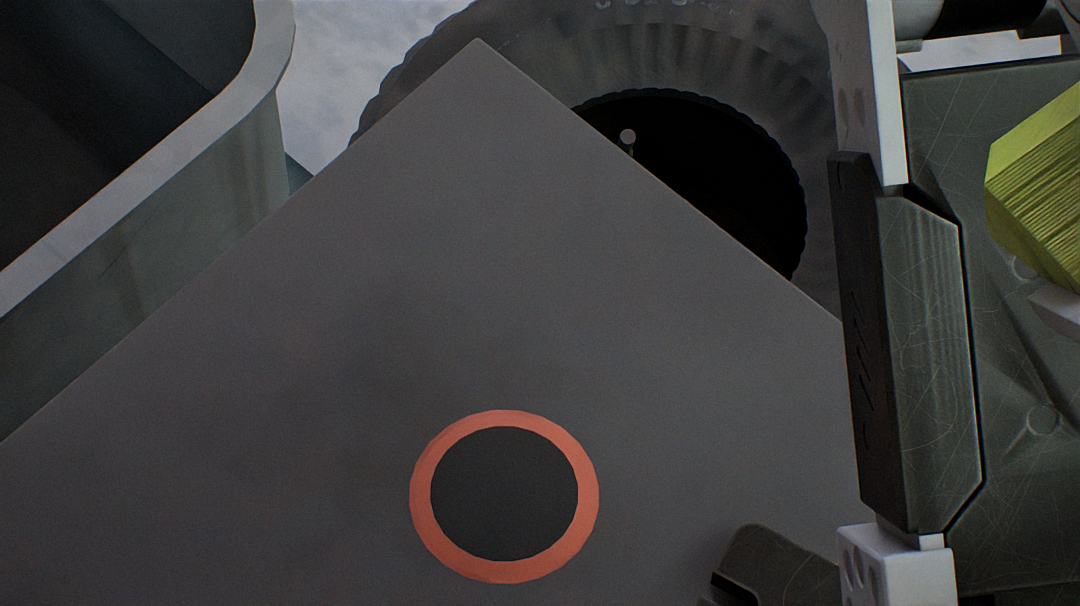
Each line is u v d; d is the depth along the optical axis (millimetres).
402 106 757
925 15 484
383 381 708
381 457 696
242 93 950
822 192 1596
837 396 709
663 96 1651
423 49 1619
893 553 486
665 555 683
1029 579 488
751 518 689
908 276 480
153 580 676
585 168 746
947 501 485
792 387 710
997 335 483
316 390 707
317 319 718
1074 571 489
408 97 759
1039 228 334
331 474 693
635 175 745
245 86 952
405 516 687
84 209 922
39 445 696
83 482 691
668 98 1802
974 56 1865
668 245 733
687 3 1638
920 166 478
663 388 709
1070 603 500
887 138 477
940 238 480
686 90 1638
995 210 346
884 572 482
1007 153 343
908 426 483
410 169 745
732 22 1632
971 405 484
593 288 725
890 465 487
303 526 685
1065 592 499
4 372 953
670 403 706
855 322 505
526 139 751
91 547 681
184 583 676
